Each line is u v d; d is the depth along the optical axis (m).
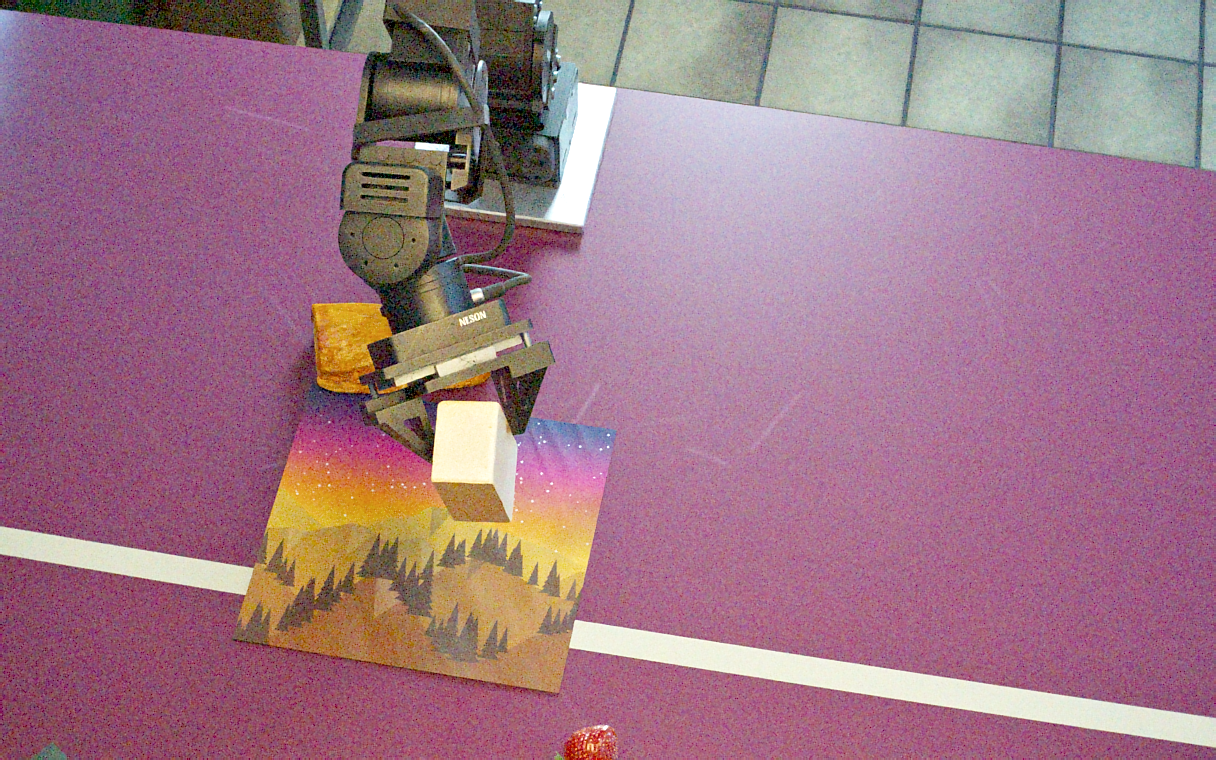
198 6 2.975
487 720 1.688
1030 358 1.880
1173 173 1.997
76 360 1.875
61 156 2.004
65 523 1.785
